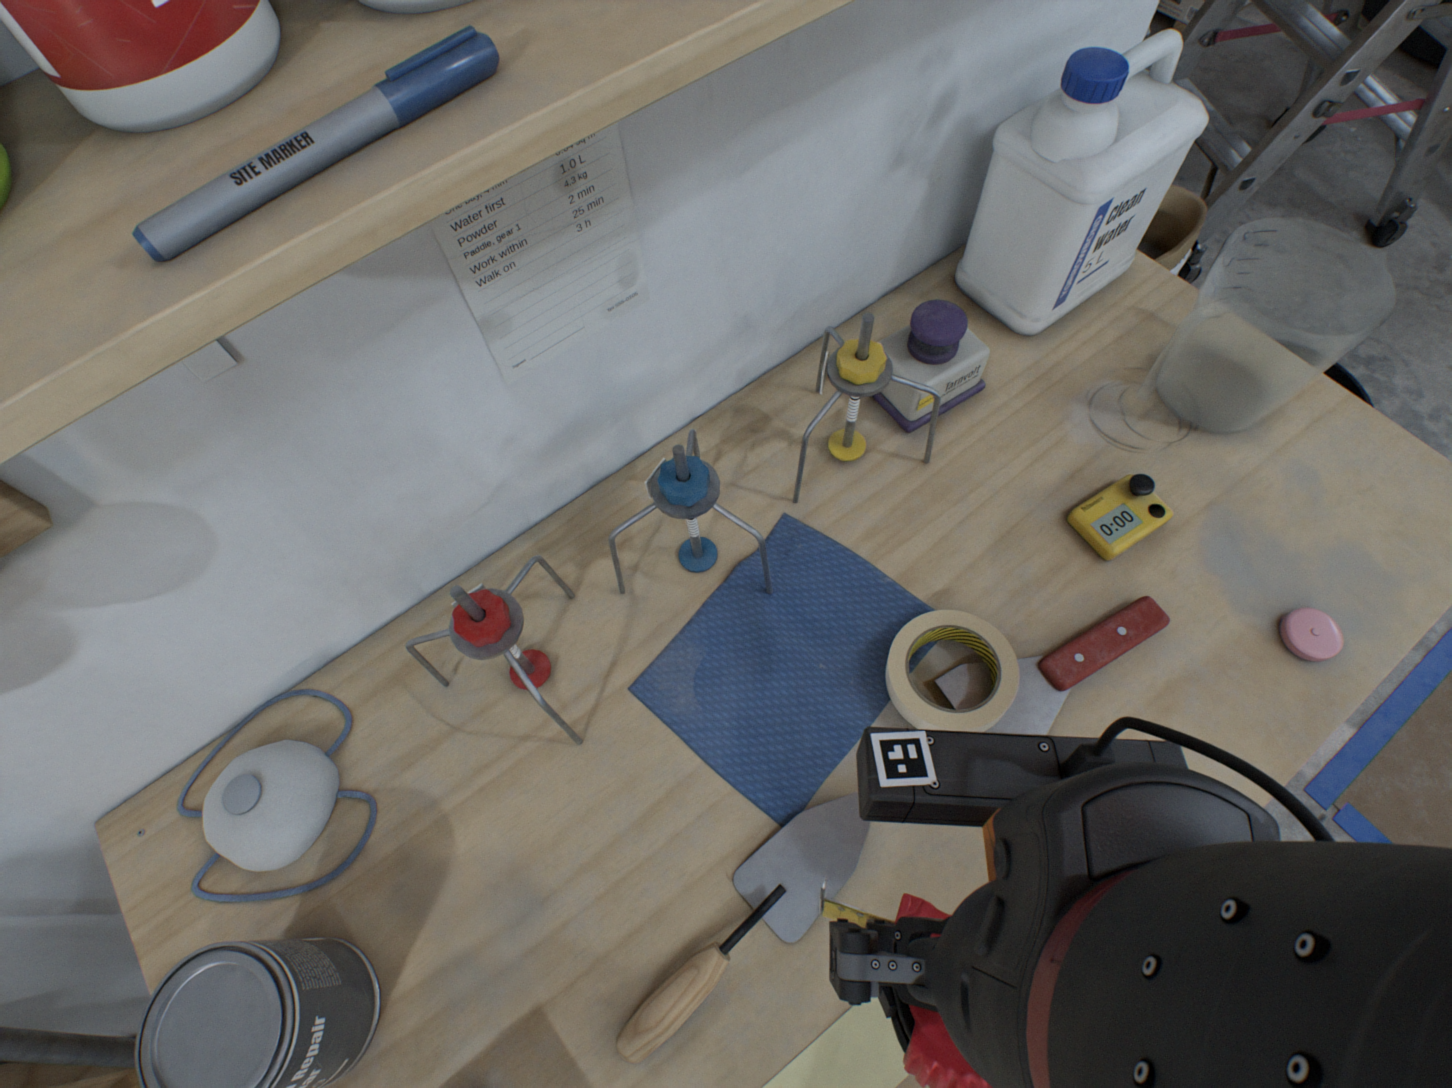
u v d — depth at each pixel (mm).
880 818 289
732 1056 564
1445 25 1490
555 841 643
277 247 235
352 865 646
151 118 262
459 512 701
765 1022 572
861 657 695
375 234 251
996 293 835
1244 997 102
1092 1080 126
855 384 668
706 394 818
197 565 552
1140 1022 118
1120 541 705
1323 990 93
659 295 657
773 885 609
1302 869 115
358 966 588
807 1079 553
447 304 527
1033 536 738
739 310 745
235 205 235
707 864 626
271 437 514
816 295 811
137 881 652
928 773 279
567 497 795
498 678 713
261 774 639
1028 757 282
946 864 613
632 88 271
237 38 262
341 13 298
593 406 712
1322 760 1364
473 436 640
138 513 490
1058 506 751
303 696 720
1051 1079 142
